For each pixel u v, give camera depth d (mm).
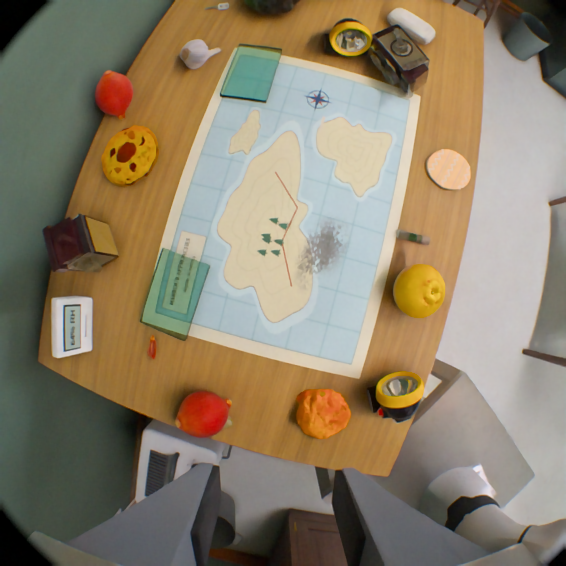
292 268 499
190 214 490
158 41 486
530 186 1450
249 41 497
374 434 508
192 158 491
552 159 1466
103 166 466
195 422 418
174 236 489
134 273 486
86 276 480
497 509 426
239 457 1353
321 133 503
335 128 505
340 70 506
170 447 838
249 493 1355
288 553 1027
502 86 1449
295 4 472
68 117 401
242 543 1349
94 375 479
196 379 491
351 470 85
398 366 510
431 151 516
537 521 1472
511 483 597
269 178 498
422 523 54
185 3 489
